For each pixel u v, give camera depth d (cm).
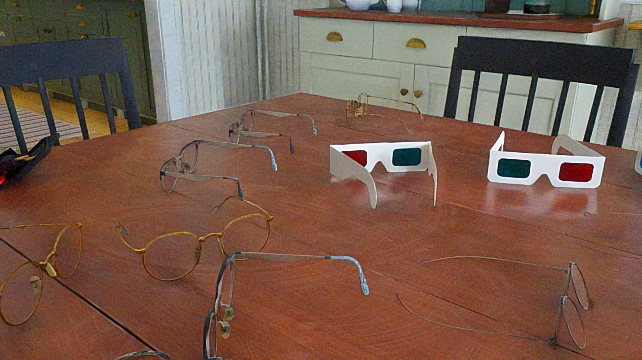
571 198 66.8
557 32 199.7
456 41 226.1
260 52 361.4
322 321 42.6
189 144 74.3
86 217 61.0
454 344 40.0
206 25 331.8
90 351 39.1
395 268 50.5
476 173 75.3
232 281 45.3
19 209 63.0
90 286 47.3
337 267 50.6
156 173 74.8
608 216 61.8
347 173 68.9
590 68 107.8
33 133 367.7
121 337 40.6
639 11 222.1
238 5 347.8
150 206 64.0
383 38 248.6
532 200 66.2
